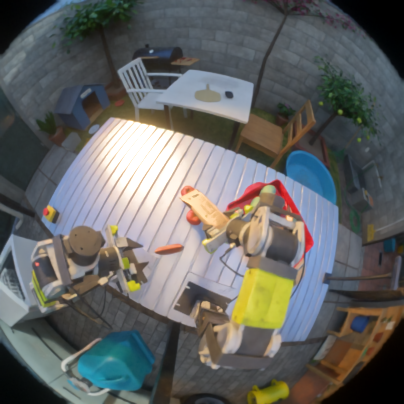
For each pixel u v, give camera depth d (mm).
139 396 347
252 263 183
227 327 133
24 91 646
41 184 1471
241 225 307
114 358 479
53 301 151
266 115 2018
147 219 581
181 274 508
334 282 1093
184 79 1123
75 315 920
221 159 708
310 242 514
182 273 510
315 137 1603
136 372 482
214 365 94
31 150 1329
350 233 1324
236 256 536
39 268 131
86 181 636
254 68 1459
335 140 1669
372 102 601
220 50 1380
